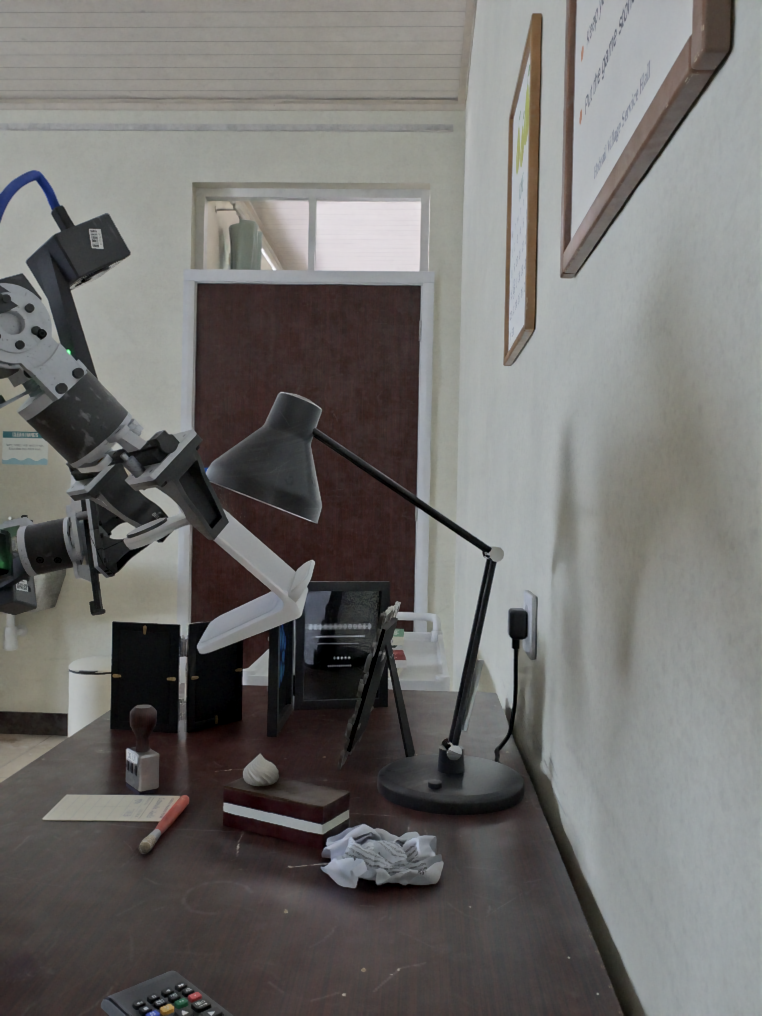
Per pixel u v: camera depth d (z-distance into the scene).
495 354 1.898
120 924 0.667
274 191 3.917
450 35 3.274
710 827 0.453
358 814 0.914
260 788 0.866
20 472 3.904
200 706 1.233
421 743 1.189
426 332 3.809
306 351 3.848
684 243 0.521
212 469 0.928
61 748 1.130
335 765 1.082
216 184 3.887
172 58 3.489
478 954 0.634
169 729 1.213
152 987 0.542
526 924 0.681
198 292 3.866
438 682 1.701
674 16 0.525
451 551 3.824
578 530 0.852
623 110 0.658
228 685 1.274
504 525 1.609
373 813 0.917
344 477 3.844
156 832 0.826
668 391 0.549
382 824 0.887
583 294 0.852
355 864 0.748
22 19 3.226
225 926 0.668
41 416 0.588
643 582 0.600
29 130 3.888
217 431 3.867
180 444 0.578
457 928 0.672
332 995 0.577
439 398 3.822
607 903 0.690
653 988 0.554
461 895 0.729
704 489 0.475
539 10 1.250
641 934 0.586
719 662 0.445
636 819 0.605
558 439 0.990
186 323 3.854
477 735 1.237
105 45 3.399
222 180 3.857
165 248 3.870
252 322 3.857
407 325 3.828
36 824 0.867
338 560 3.847
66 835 0.840
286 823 0.838
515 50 1.594
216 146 3.857
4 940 0.640
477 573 2.337
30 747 3.702
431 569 3.828
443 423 3.822
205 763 1.079
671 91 0.499
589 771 0.773
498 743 1.198
